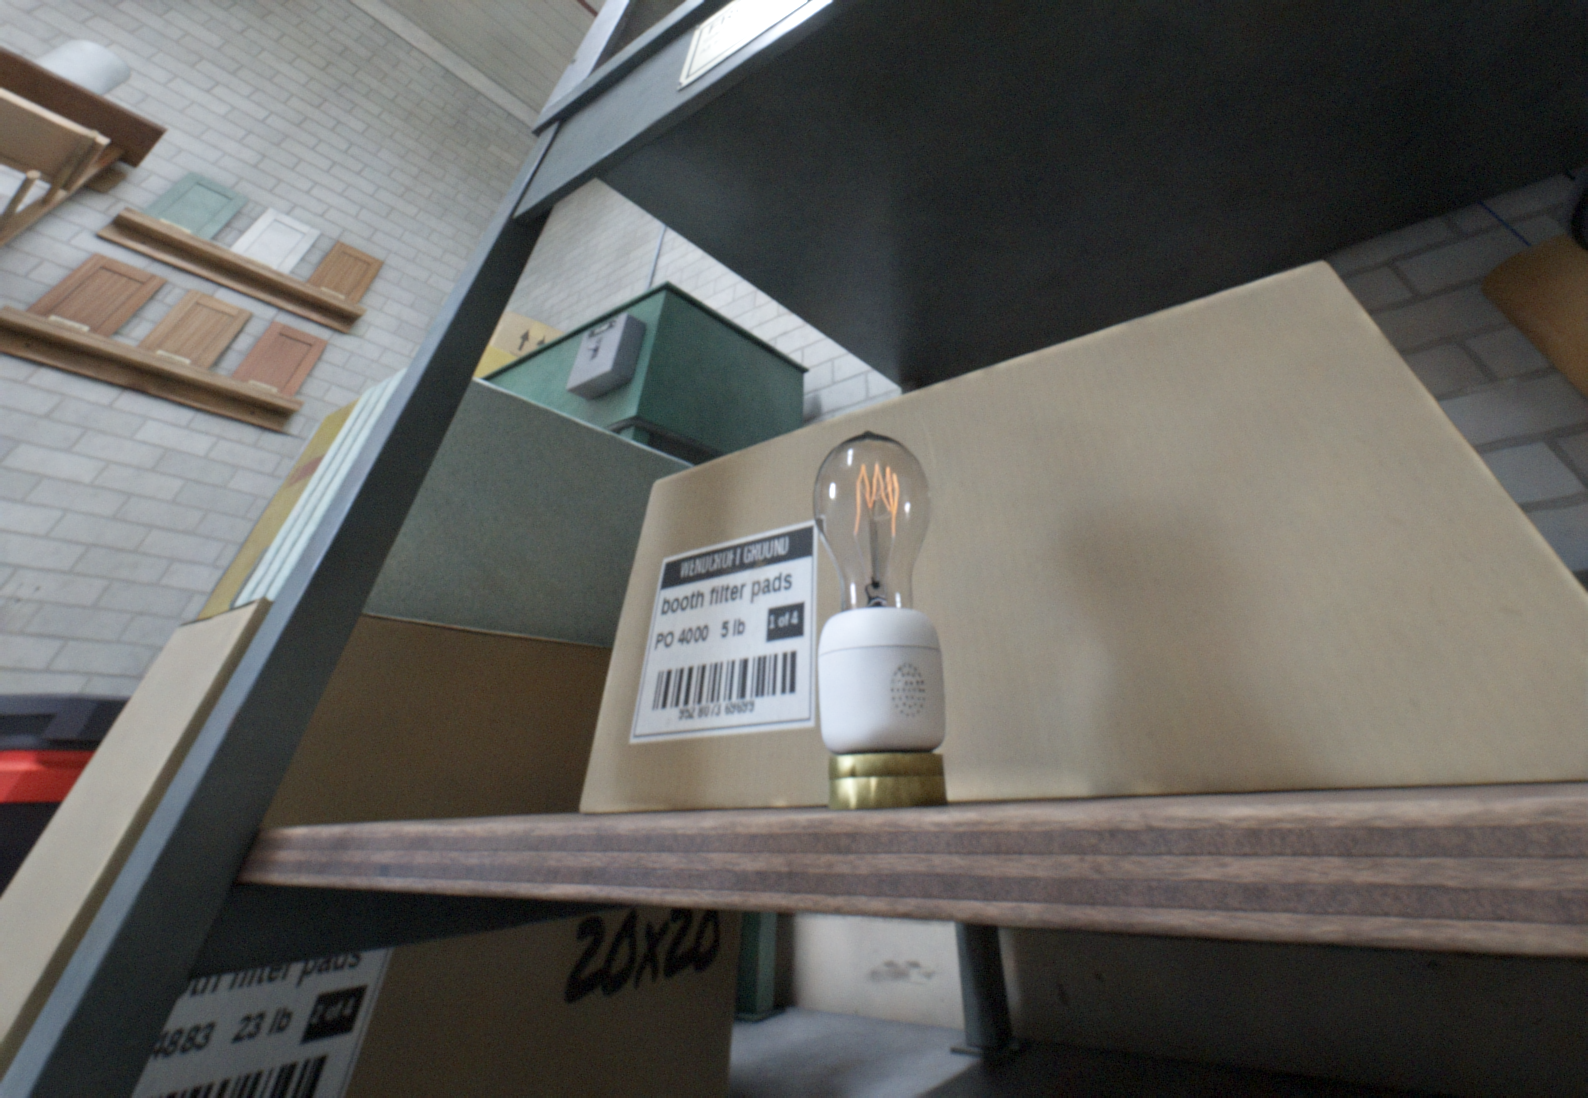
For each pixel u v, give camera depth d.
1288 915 0.115
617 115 0.600
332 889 0.325
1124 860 0.132
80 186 1.977
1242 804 0.128
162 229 2.076
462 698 0.480
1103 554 0.300
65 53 1.962
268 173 2.479
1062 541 0.313
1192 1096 0.531
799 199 0.826
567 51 3.463
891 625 0.237
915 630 0.239
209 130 2.382
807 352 1.567
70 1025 0.251
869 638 0.233
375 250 2.681
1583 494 0.685
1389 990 0.562
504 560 0.566
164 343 1.979
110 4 2.306
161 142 2.244
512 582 0.563
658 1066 0.477
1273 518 0.273
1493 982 0.536
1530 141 0.787
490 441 0.604
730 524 0.438
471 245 3.063
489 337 0.528
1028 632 0.297
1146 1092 0.541
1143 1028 0.629
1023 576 0.313
